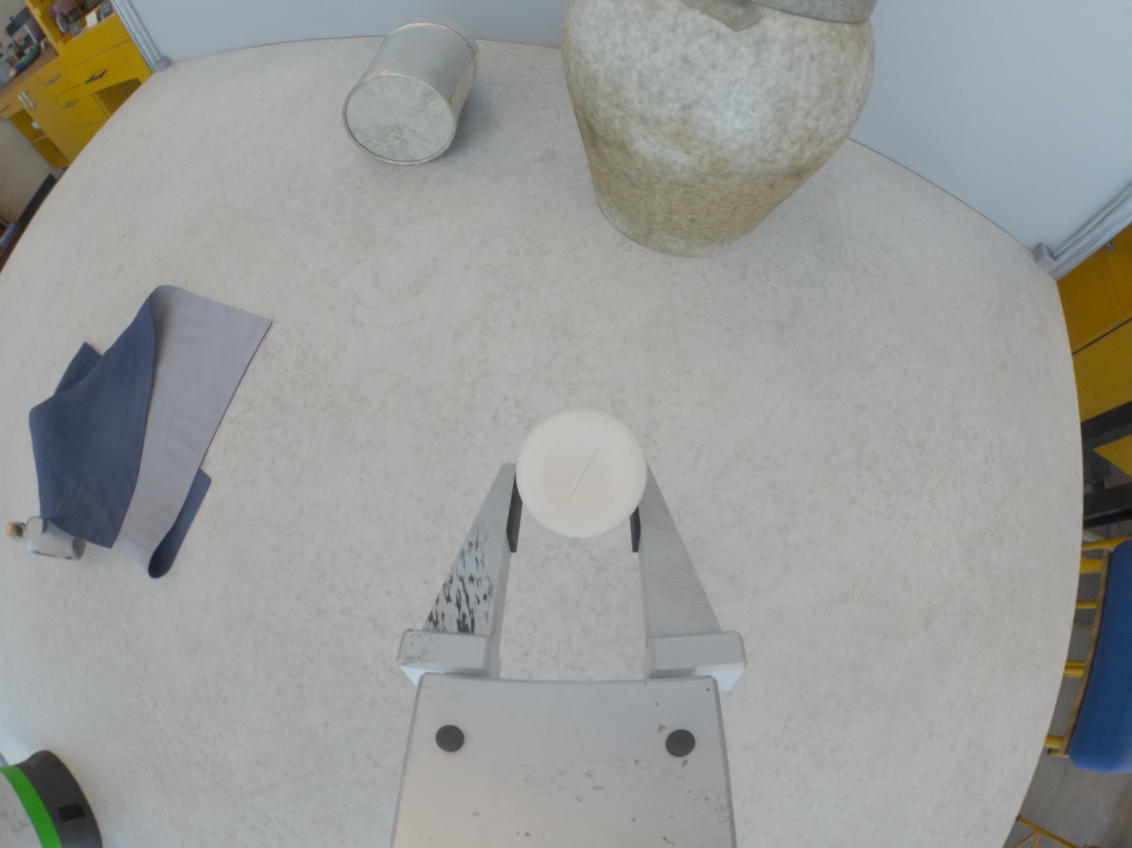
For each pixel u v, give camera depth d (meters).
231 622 0.298
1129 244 0.510
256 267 0.400
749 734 0.288
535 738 0.082
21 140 1.075
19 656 0.244
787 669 0.304
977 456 0.359
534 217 0.418
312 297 0.388
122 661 0.272
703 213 0.325
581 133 0.329
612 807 0.070
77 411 0.331
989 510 0.343
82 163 0.499
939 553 0.331
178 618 0.294
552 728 0.084
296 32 0.541
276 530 0.324
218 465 0.337
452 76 0.370
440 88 0.354
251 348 0.369
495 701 0.089
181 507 0.320
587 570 0.326
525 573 0.324
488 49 0.520
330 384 0.363
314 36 0.550
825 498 0.345
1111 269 0.583
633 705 0.088
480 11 0.484
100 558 0.300
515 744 0.081
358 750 0.275
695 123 0.234
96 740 0.236
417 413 0.357
